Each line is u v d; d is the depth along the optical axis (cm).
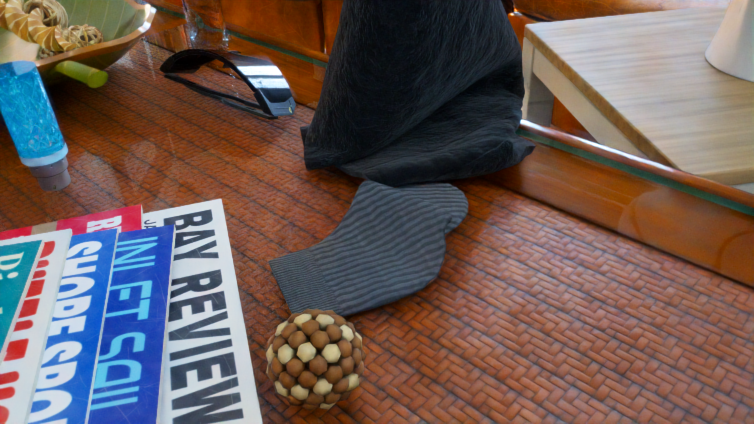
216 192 49.2
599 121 66.8
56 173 47.6
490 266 40.6
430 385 33.1
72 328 33.6
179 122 59.3
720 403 31.4
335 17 156.2
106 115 61.2
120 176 51.8
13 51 70.5
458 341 35.5
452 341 35.5
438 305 37.9
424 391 32.8
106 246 39.3
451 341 35.5
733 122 59.5
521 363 34.0
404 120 47.8
